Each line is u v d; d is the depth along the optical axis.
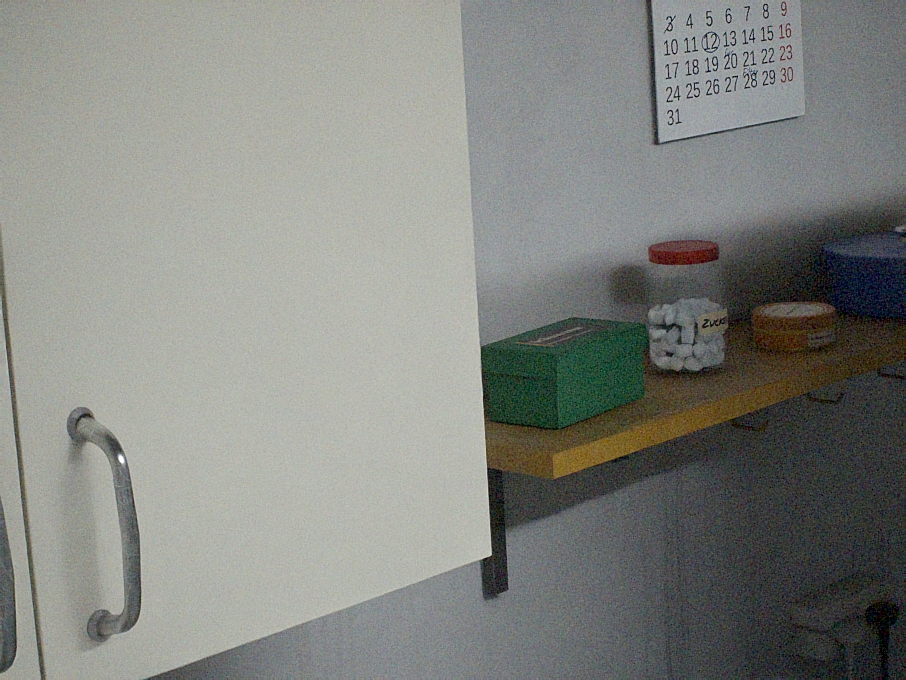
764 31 2.322
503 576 2.111
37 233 1.360
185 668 1.873
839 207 2.464
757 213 2.360
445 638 2.090
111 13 1.382
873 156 2.501
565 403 1.942
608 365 1.988
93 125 1.381
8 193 1.342
